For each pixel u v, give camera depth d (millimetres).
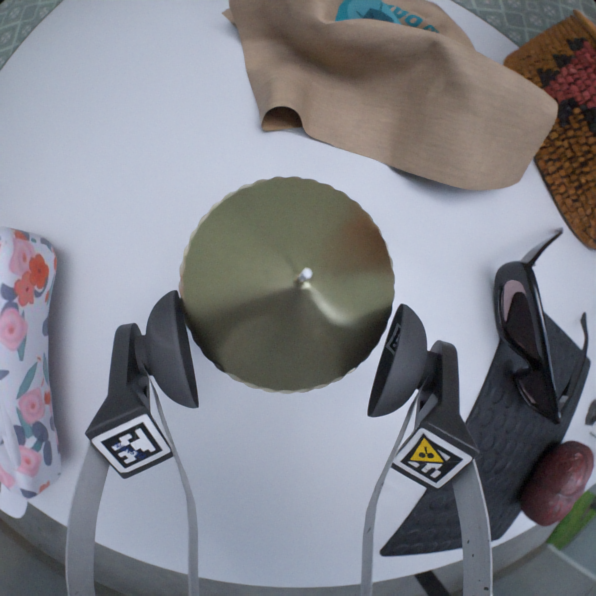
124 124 147
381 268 86
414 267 179
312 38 126
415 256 178
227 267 75
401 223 176
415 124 147
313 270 71
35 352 105
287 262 70
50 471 106
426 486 70
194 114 155
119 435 59
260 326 75
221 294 76
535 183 199
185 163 156
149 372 85
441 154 144
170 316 78
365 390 176
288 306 71
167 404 159
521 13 132
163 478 158
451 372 79
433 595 289
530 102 105
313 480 173
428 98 131
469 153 135
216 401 163
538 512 159
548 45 99
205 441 162
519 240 194
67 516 143
